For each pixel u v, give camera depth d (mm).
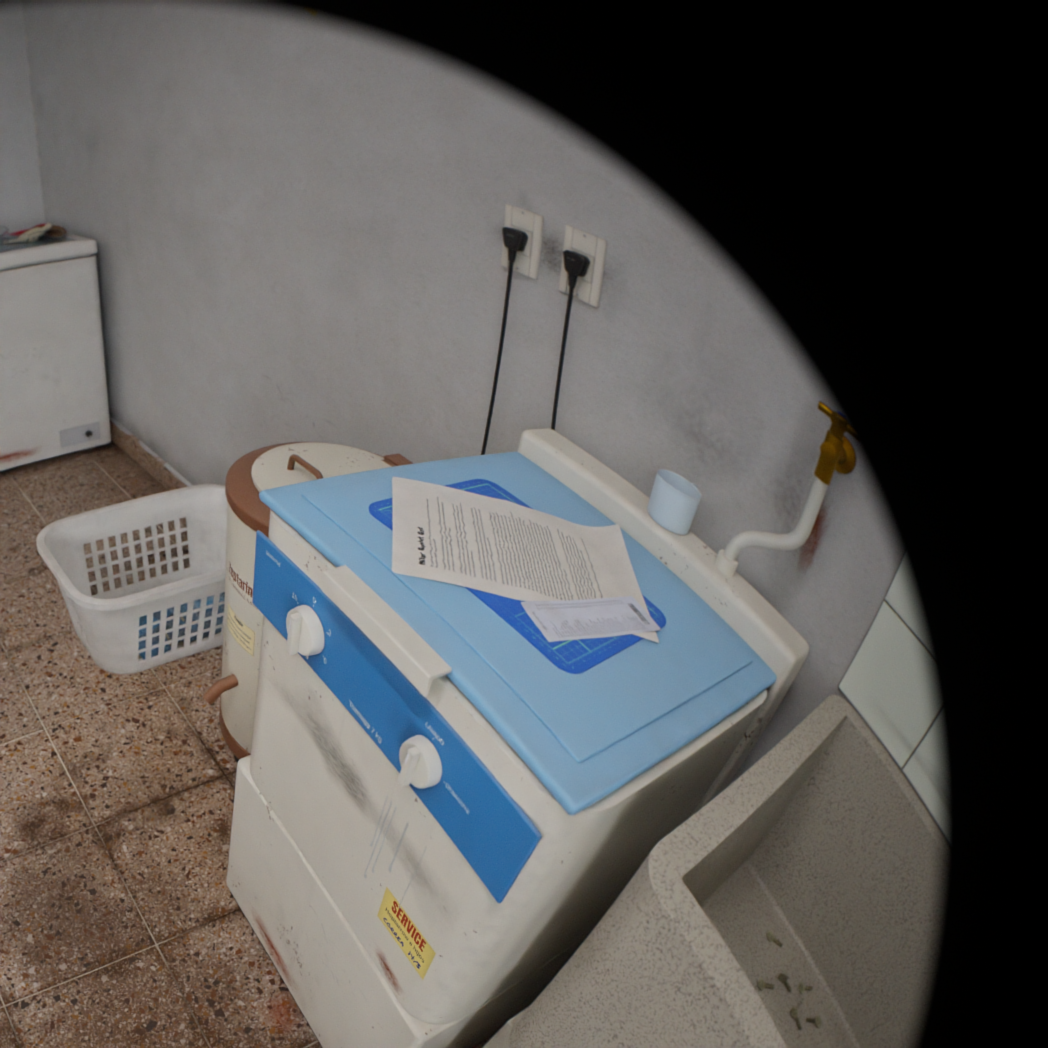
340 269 1135
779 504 569
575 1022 594
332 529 717
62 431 2429
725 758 644
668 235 490
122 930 1433
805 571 571
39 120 1827
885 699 497
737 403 556
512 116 558
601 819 528
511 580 652
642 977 489
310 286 1245
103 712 1769
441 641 609
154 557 1969
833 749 587
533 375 876
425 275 955
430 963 781
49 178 2029
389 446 1300
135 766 1667
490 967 734
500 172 664
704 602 652
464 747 599
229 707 1544
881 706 506
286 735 941
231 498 1173
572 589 646
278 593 810
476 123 624
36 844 1561
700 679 570
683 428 666
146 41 1089
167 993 1352
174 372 1977
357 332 1203
